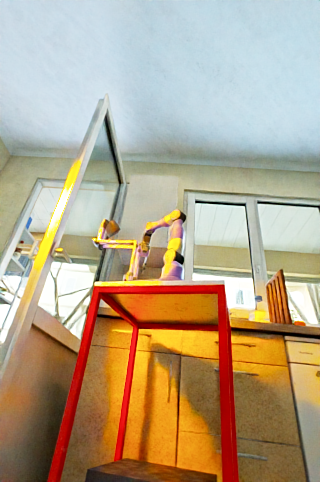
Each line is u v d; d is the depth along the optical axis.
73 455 1.108
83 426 1.161
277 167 2.834
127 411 1.114
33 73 2.318
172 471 0.841
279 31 1.896
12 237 2.436
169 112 2.494
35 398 1.219
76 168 1.576
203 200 2.643
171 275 1.115
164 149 2.852
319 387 1.214
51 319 1.279
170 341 1.349
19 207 2.614
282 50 1.989
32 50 2.165
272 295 1.659
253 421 1.159
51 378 1.365
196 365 1.285
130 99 2.427
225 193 2.692
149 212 2.124
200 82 2.240
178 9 1.851
